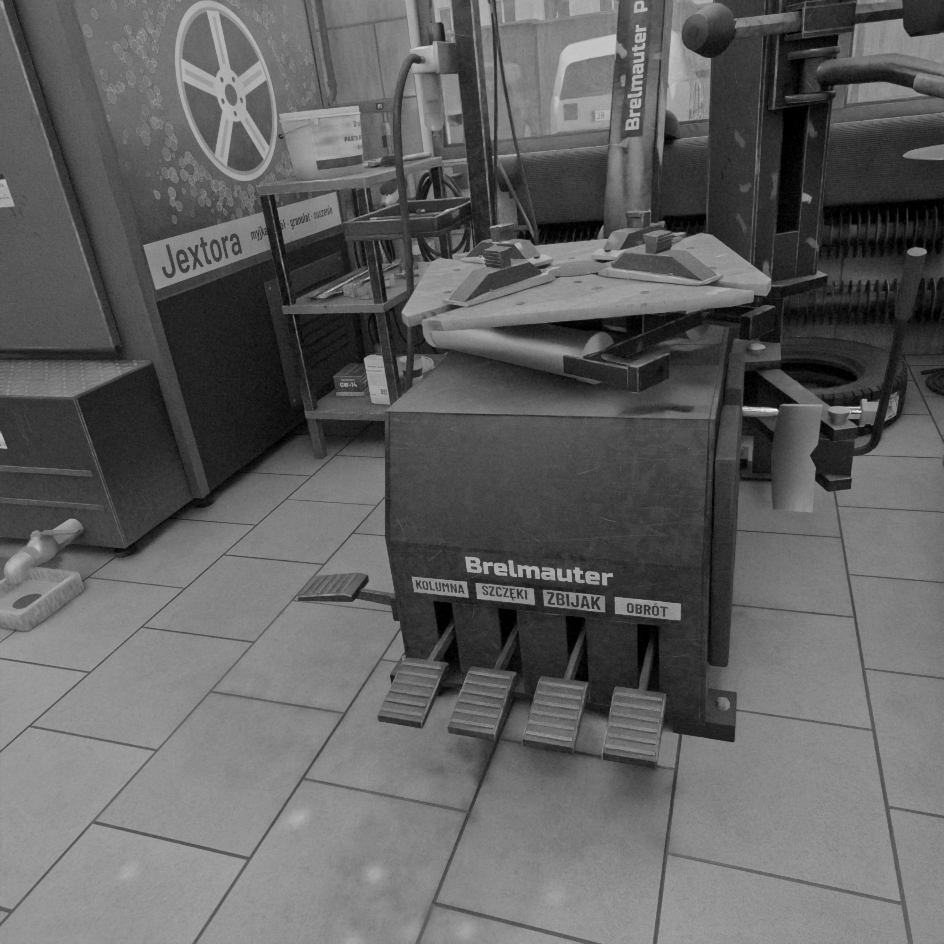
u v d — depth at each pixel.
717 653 1.207
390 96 2.881
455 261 1.509
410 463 1.224
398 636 1.556
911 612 1.467
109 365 1.934
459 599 1.257
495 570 1.208
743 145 1.531
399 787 1.210
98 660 1.588
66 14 1.640
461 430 1.190
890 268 2.617
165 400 1.992
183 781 1.268
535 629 1.235
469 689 1.152
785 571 1.624
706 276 1.141
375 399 2.329
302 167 2.064
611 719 1.073
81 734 1.395
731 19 1.293
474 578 1.228
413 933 0.997
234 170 2.176
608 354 1.163
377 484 2.204
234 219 2.184
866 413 1.548
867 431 2.158
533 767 1.218
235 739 1.342
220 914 1.049
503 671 1.177
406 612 1.306
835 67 1.358
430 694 1.156
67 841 1.186
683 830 1.091
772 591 1.566
